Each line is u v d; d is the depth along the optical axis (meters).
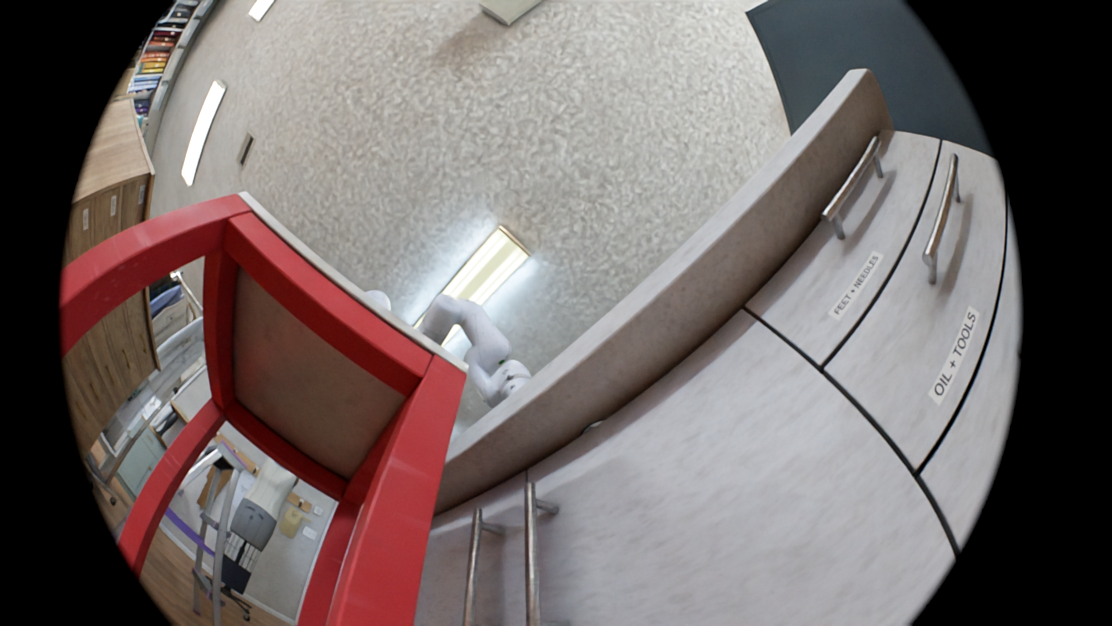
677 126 1.686
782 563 0.088
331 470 0.370
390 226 1.943
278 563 1.323
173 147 1.025
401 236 1.985
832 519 0.081
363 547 0.099
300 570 1.464
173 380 0.749
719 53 1.362
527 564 0.186
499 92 1.571
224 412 0.267
